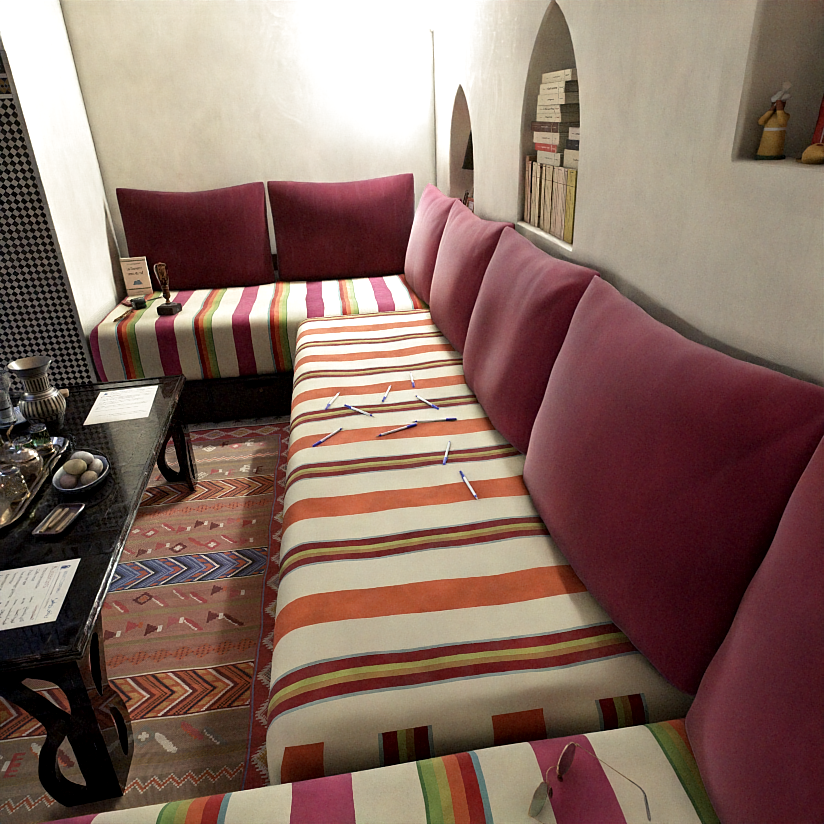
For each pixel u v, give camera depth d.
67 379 3.055
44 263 2.827
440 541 1.391
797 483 0.804
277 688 1.073
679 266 1.229
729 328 1.093
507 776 0.891
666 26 1.199
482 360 1.954
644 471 1.053
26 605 1.369
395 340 2.651
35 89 2.728
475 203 2.800
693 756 0.909
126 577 2.155
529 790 0.872
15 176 2.672
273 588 2.074
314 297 3.327
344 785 0.897
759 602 0.795
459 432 1.852
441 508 1.509
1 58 2.499
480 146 2.628
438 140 3.511
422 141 3.591
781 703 0.720
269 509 2.494
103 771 1.416
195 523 2.427
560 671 1.056
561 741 0.949
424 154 3.621
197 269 3.487
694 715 0.910
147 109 3.335
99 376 3.124
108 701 1.430
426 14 3.294
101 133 3.351
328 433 1.876
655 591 1.021
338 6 3.268
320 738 0.978
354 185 3.518
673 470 0.998
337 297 3.309
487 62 2.409
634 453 1.080
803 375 0.931
